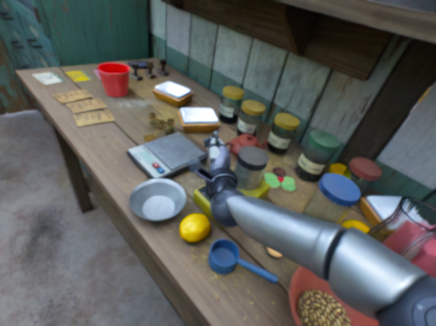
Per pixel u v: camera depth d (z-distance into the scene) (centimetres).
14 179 150.0
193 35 107.5
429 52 55.5
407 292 20.1
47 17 94.6
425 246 40.7
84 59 111.5
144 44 127.7
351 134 74.4
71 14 99.1
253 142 68.2
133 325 102.5
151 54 136.8
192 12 98.3
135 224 48.7
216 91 110.1
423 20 37.7
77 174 122.2
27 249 119.1
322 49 68.2
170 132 73.5
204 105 94.5
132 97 89.6
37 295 105.2
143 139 71.0
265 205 35.3
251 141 68.4
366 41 60.2
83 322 100.5
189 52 114.8
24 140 178.3
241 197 38.5
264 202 36.4
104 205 122.2
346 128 74.8
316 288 44.0
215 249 47.0
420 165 64.5
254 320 38.9
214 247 46.2
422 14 37.5
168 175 58.5
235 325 37.9
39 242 122.7
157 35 126.3
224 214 39.2
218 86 108.0
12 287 106.1
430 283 20.0
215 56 102.7
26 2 102.8
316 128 81.9
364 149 73.3
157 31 125.1
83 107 77.7
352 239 25.1
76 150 63.0
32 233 125.6
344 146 77.4
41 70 93.7
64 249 122.1
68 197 146.5
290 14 57.1
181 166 61.1
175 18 111.8
